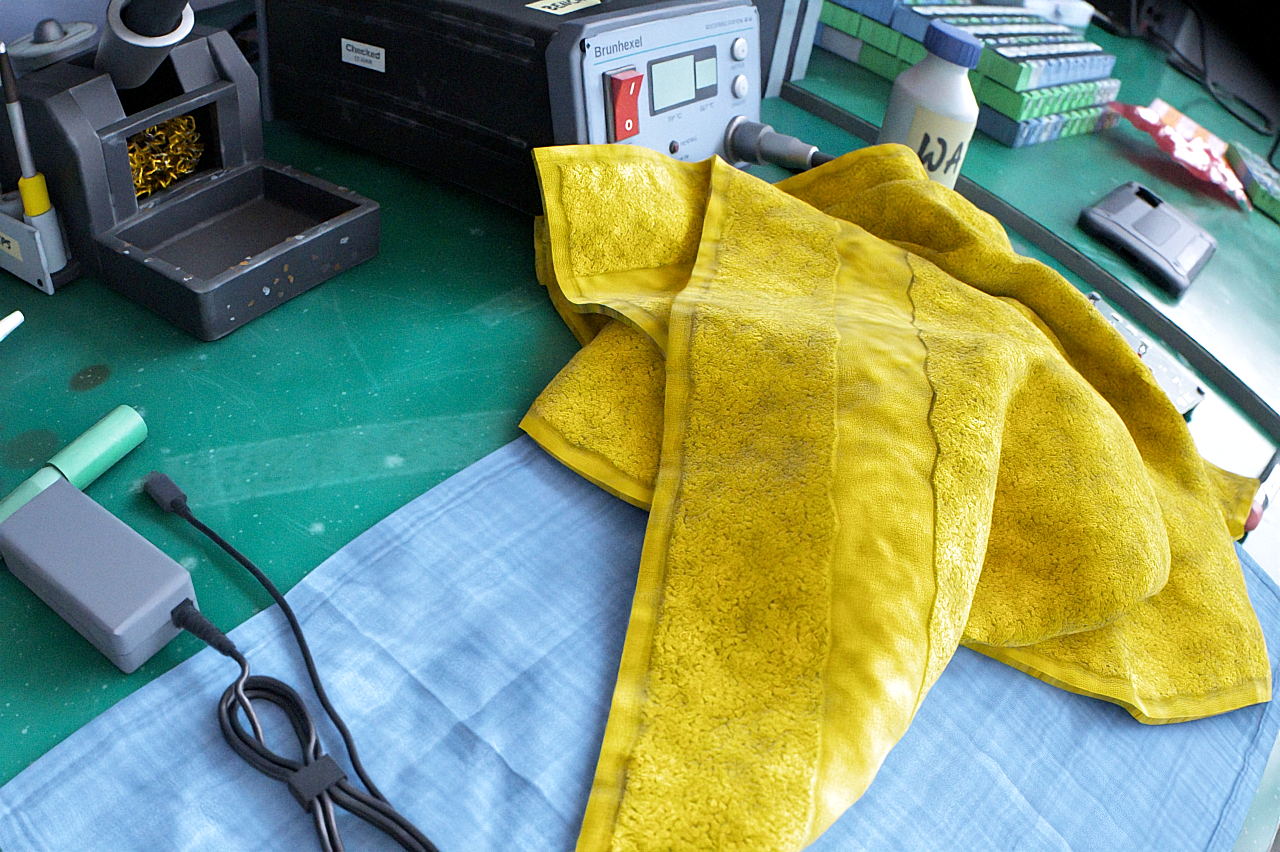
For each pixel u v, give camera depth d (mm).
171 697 262
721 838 229
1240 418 357
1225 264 429
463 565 281
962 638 265
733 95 346
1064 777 257
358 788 251
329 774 243
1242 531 300
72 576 257
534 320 336
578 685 263
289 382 318
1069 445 257
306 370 321
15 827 245
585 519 290
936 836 246
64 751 254
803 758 234
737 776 236
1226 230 463
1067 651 269
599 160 311
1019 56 419
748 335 276
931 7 432
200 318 316
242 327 332
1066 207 419
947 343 258
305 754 247
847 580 242
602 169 313
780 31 411
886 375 255
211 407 313
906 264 308
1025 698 267
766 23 413
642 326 292
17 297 347
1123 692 259
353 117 372
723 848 228
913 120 363
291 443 304
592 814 242
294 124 398
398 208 372
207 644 260
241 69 309
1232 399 364
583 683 263
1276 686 279
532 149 304
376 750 255
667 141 337
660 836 235
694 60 316
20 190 306
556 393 299
